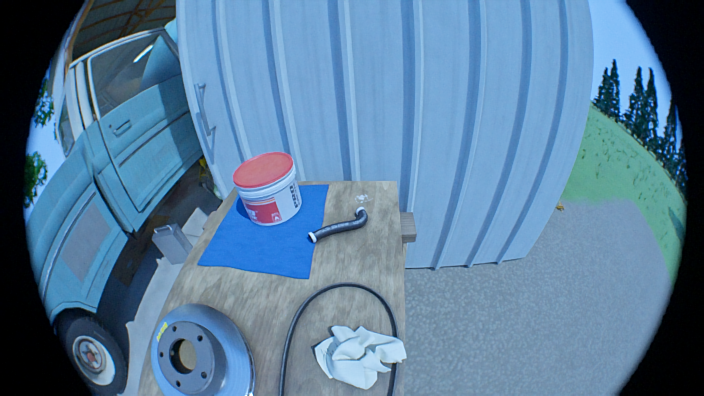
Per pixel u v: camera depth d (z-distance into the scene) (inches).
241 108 29.45
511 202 35.76
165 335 9.94
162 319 11.98
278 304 16.26
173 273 48.24
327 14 20.78
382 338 13.48
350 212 25.11
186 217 69.62
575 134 24.47
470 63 22.74
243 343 12.11
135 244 55.79
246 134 32.24
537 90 22.38
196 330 11.24
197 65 24.39
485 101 25.63
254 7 19.51
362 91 27.26
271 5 19.09
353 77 26.07
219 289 16.98
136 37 23.00
